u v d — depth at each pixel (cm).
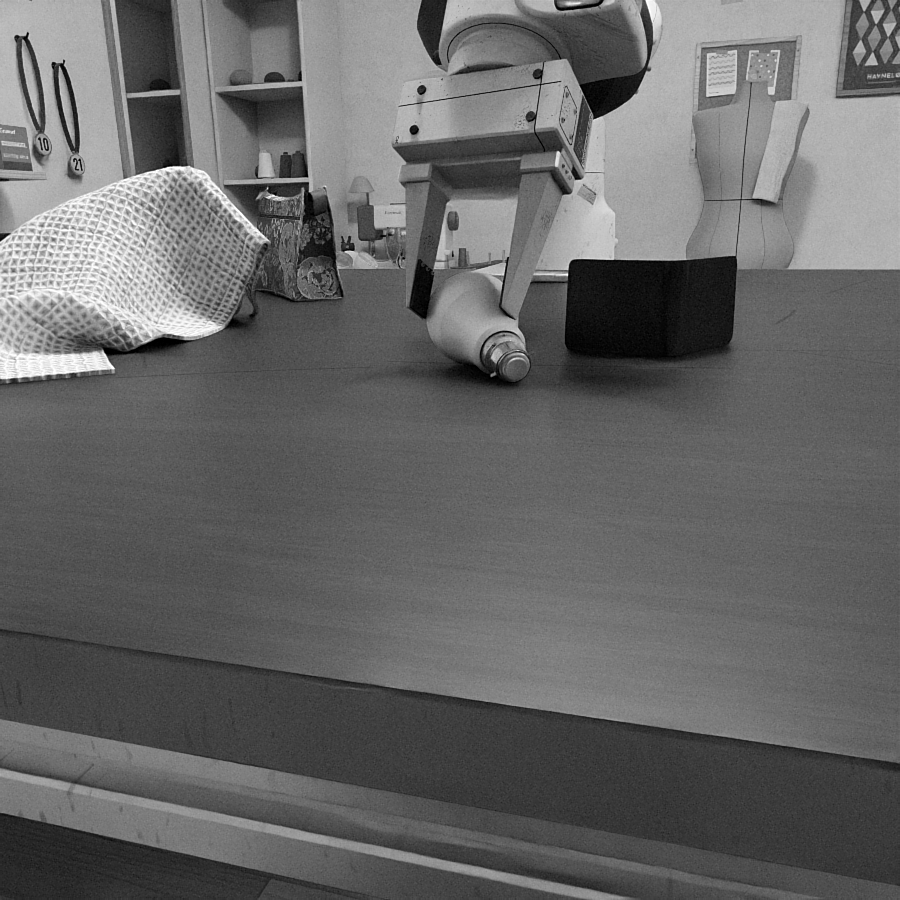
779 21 284.0
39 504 27.8
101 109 260.2
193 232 72.2
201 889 122.9
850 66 280.9
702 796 15.3
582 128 49.6
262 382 47.8
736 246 269.2
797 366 49.8
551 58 50.6
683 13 291.7
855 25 277.2
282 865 20.3
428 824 19.8
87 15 251.8
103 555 23.4
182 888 123.2
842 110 286.0
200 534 24.9
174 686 18.3
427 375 49.0
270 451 33.6
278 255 98.1
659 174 308.9
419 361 53.8
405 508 26.8
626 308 54.4
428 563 22.5
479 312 48.1
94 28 255.0
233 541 24.3
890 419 37.0
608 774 15.8
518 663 17.4
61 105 239.9
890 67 277.6
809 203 297.0
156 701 18.5
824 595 20.2
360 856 19.5
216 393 45.0
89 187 257.3
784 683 16.5
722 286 56.3
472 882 18.7
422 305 50.7
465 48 49.2
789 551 22.9
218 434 36.4
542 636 18.5
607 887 18.1
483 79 48.6
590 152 116.5
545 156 47.1
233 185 331.9
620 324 54.9
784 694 16.1
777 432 35.1
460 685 16.6
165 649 18.2
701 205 307.7
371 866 19.5
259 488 29.0
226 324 71.9
